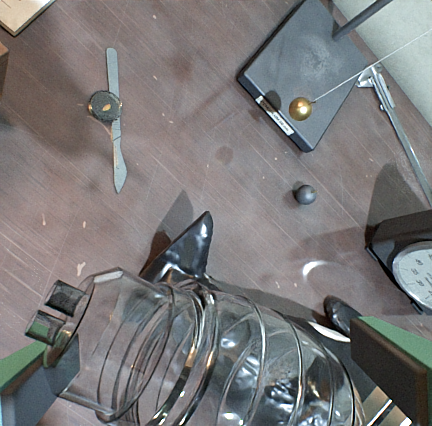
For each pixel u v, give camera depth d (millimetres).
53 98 405
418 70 669
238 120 512
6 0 397
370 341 86
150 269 406
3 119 379
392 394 77
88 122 417
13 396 67
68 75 416
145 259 420
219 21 526
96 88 428
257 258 488
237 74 524
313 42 573
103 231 405
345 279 551
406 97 696
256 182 508
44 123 396
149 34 472
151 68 465
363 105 636
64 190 394
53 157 394
